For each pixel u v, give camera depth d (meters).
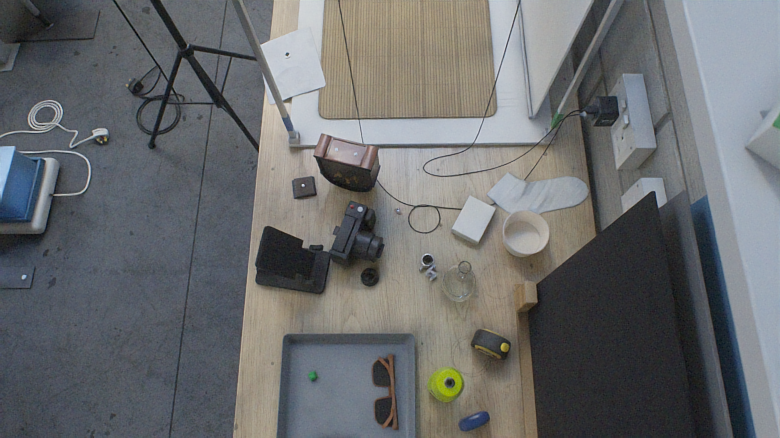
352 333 1.054
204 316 1.883
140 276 1.938
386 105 1.243
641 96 0.926
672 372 0.527
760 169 0.301
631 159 0.934
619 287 0.651
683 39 0.343
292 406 1.034
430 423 1.021
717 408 0.507
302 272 1.049
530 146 1.216
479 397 1.035
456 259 1.130
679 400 0.514
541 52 1.150
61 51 2.289
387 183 1.193
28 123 2.170
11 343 1.865
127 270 1.947
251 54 2.257
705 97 0.319
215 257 1.956
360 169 1.084
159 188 2.056
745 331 0.282
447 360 1.061
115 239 1.989
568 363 0.831
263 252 0.986
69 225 2.012
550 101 1.255
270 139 1.238
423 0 1.344
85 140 2.110
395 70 1.275
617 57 1.059
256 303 1.109
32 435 1.758
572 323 0.815
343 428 1.018
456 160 1.209
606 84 1.120
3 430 1.765
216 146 2.112
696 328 0.545
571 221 1.153
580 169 1.194
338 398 1.037
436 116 1.230
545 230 1.104
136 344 1.855
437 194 1.182
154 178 2.071
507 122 1.225
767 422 0.264
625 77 0.940
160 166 2.088
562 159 1.203
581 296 0.778
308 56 1.297
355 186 1.182
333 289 1.115
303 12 1.346
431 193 1.183
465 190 1.183
